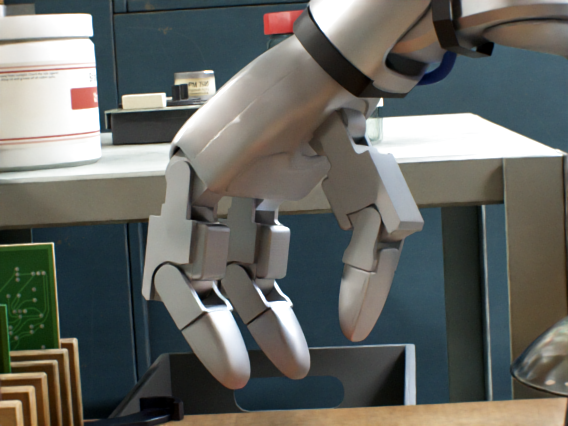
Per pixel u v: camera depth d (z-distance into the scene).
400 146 0.922
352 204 0.634
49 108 0.893
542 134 1.454
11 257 0.718
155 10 1.471
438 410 0.783
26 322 0.720
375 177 0.629
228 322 0.642
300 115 0.628
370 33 0.615
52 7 1.475
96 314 1.505
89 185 0.831
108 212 0.833
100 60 1.477
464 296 1.346
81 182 0.831
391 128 1.141
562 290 0.823
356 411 0.791
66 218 0.834
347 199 0.635
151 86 1.477
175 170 0.642
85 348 1.510
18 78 0.884
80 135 0.910
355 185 0.634
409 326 1.495
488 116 1.456
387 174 0.636
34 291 0.719
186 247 0.638
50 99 0.893
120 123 1.113
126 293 1.501
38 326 0.720
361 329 0.641
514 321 0.826
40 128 0.891
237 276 0.692
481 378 1.354
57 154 0.898
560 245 0.821
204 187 0.639
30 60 0.886
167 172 0.647
